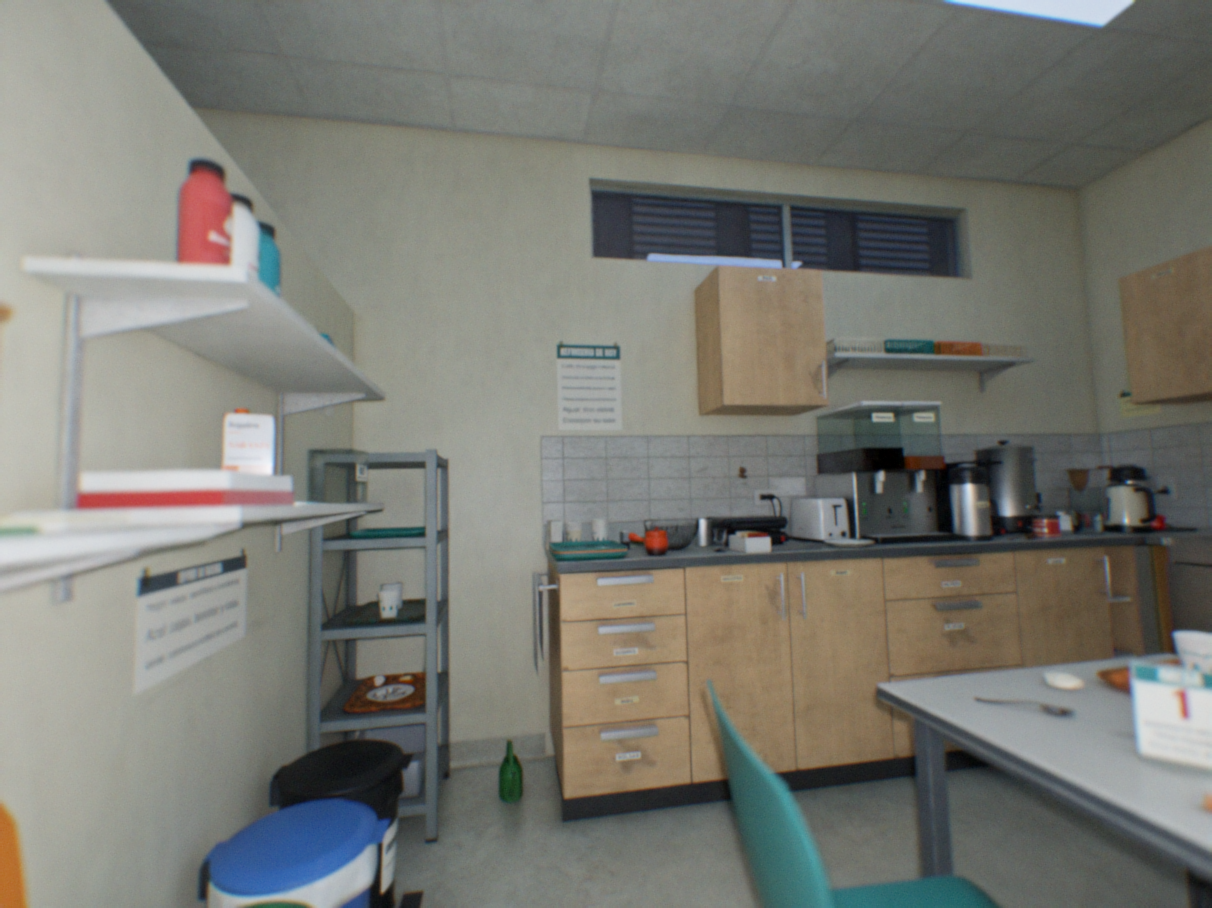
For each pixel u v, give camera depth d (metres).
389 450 2.406
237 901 1.017
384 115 2.458
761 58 2.176
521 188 2.604
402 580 2.374
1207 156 2.613
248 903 1.014
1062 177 3.080
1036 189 3.150
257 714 1.435
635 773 1.918
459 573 2.419
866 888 0.932
